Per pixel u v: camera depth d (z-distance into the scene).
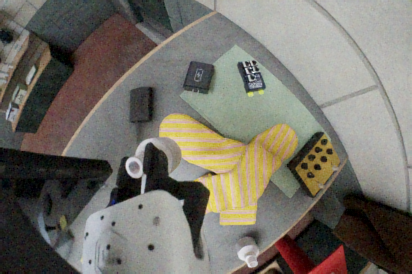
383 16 0.057
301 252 0.561
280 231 0.339
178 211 0.081
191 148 0.340
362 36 0.119
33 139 1.266
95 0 0.941
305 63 0.291
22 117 0.908
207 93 0.341
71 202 0.173
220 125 0.347
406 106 0.103
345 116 0.284
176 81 0.353
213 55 0.356
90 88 1.287
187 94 0.350
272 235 0.339
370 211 0.264
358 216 0.358
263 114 0.348
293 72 0.352
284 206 0.342
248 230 0.340
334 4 0.119
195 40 0.358
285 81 0.354
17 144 1.173
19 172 0.064
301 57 0.288
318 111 0.351
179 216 0.079
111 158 0.346
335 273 0.337
